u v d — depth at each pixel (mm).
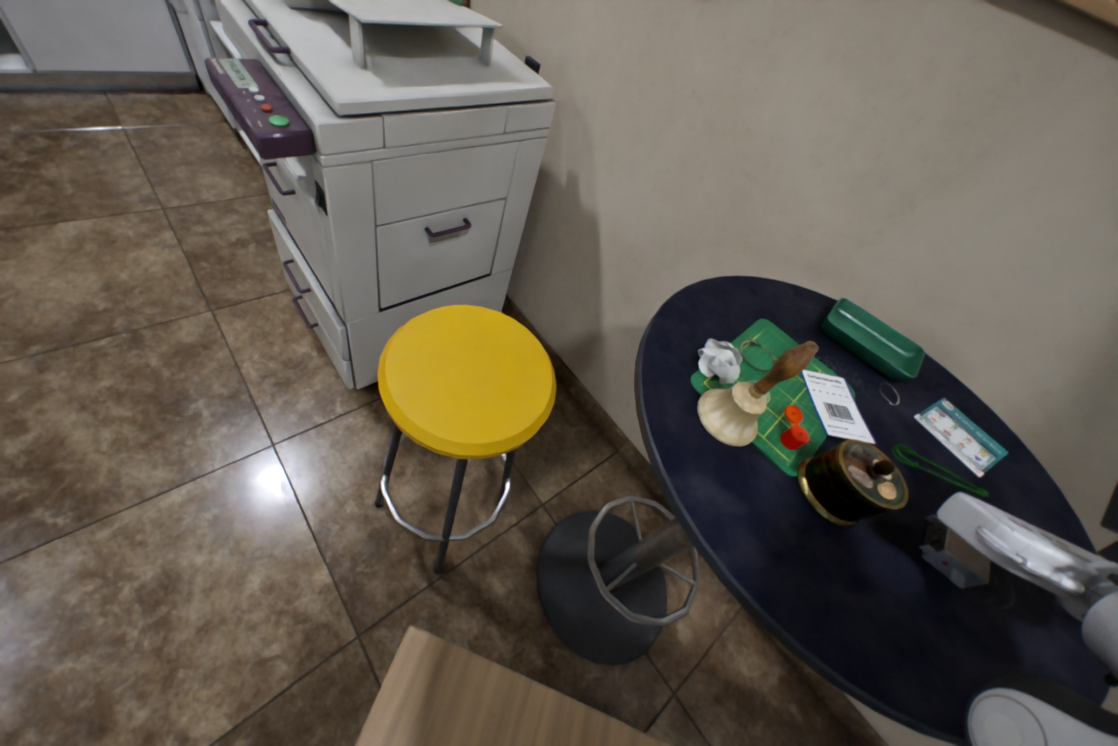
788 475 546
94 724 959
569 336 1647
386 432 1489
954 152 699
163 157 2027
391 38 1031
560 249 1508
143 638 1051
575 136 1275
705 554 469
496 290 1598
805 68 802
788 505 519
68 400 1321
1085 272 646
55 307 1483
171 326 1536
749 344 677
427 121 945
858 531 521
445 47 1077
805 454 570
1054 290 673
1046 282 676
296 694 1050
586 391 1678
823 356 706
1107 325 649
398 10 927
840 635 442
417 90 910
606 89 1138
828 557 491
